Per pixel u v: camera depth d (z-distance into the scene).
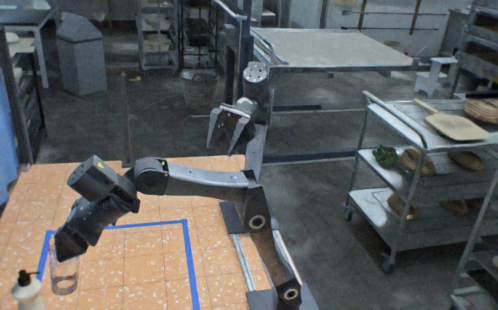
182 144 3.993
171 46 5.706
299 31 4.457
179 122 4.420
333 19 6.546
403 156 2.653
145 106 4.728
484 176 2.644
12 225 1.451
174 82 5.488
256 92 1.121
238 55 3.596
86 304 1.182
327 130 4.509
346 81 6.040
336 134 4.436
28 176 1.722
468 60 5.094
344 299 2.450
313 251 2.796
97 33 4.709
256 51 3.587
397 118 2.298
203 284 1.278
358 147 2.823
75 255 0.867
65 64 4.773
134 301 1.203
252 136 1.132
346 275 2.622
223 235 1.484
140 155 3.753
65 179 1.722
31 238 1.401
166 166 0.886
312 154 3.811
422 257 2.821
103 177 0.805
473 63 5.024
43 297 1.192
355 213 3.210
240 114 1.107
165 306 1.195
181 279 1.289
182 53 5.489
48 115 4.342
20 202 1.567
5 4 5.350
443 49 7.335
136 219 1.528
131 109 4.627
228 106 1.136
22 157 1.744
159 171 0.824
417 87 5.818
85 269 1.297
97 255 1.354
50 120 4.243
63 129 4.090
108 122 4.298
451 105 2.790
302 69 3.307
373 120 4.843
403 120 2.247
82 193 0.805
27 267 1.287
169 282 1.275
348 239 2.932
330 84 5.870
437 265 2.762
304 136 4.338
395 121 2.480
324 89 5.667
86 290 1.225
